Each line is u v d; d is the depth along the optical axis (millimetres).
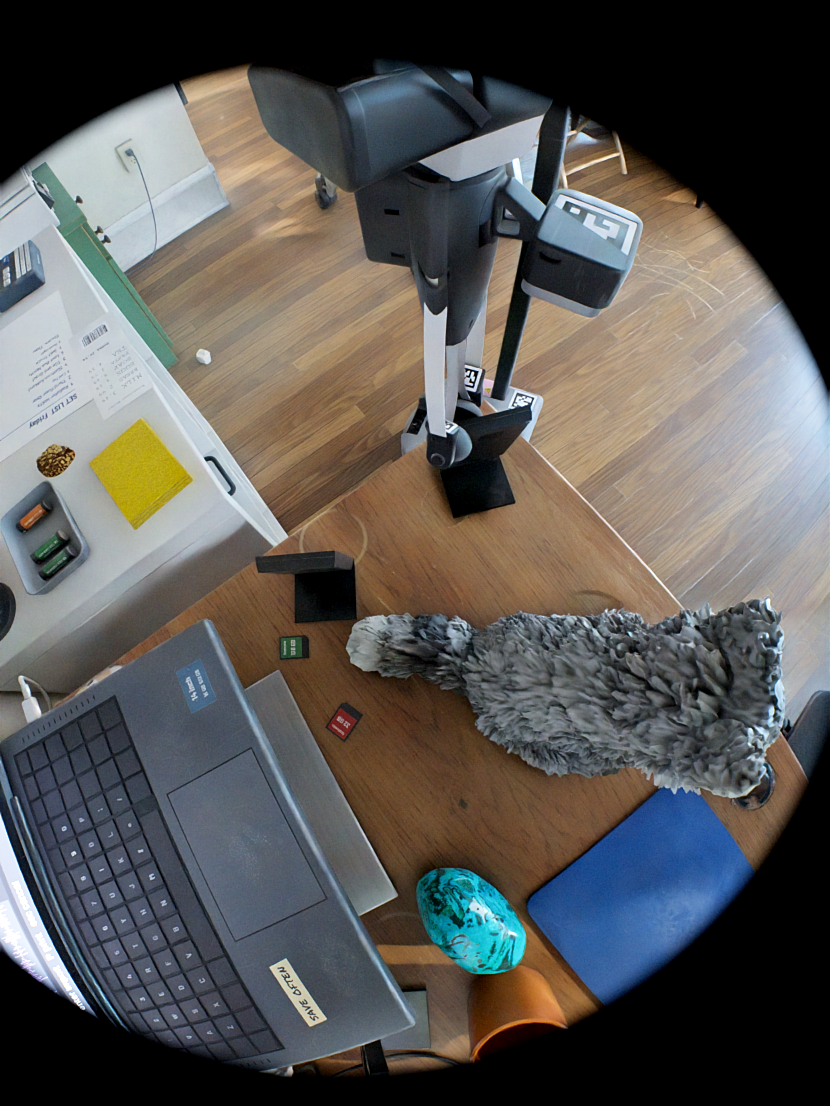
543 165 575
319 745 433
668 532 1137
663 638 262
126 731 326
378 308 1492
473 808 395
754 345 1234
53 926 285
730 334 1257
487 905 327
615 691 271
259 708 446
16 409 597
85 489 534
